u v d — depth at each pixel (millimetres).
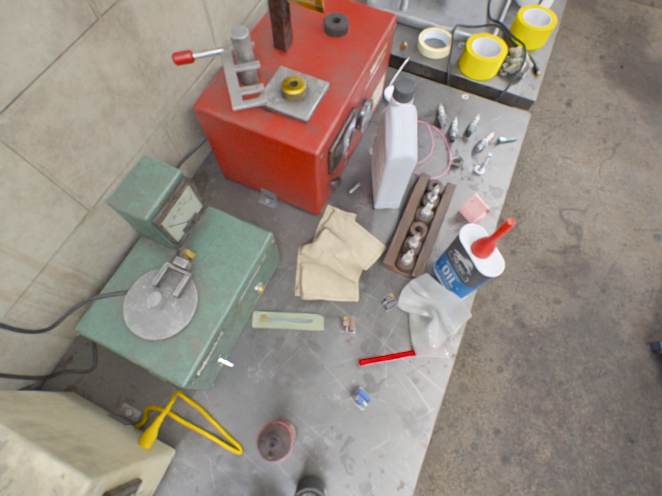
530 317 1661
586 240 1812
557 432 1480
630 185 1938
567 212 1873
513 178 1951
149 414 681
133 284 616
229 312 612
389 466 650
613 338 1627
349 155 824
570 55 2310
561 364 1583
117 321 598
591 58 2301
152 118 695
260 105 594
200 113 669
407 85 651
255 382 703
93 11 510
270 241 666
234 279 627
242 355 723
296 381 705
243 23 840
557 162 1992
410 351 721
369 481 641
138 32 591
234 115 651
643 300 1695
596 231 1832
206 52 631
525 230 1832
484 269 623
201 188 871
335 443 664
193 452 657
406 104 667
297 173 705
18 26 435
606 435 1477
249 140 676
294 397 694
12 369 626
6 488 406
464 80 1022
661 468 1433
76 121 553
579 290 1712
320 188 734
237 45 598
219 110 656
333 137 669
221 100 665
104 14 527
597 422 1495
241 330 722
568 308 1679
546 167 1979
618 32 2394
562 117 2115
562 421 1496
